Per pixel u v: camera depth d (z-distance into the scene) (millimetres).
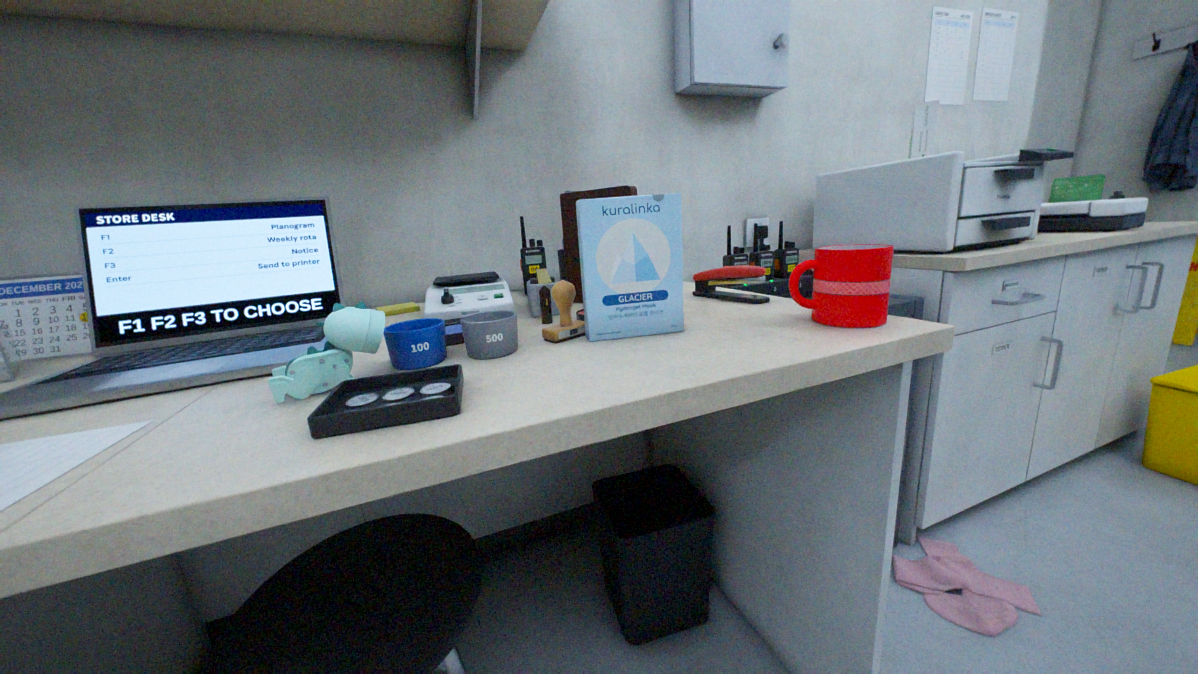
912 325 472
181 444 312
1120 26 2456
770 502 762
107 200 726
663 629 851
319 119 812
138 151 729
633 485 982
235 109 765
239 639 453
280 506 252
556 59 946
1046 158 914
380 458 269
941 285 898
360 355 525
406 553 557
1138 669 738
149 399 419
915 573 955
